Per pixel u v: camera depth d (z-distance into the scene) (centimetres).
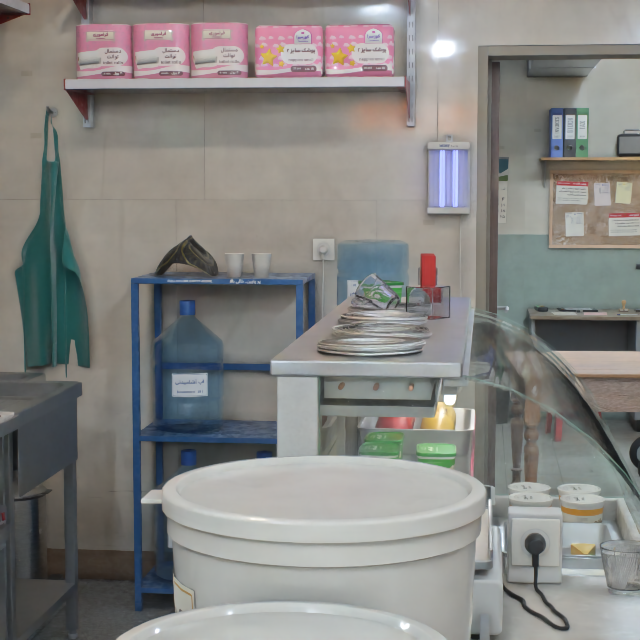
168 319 559.9
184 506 118.2
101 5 551.6
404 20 539.1
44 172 556.2
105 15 551.8
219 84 513.1
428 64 539.6
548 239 960.3
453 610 119.6
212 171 552.6
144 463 566.4
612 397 614.1
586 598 240.4
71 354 565.7
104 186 558.0
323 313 552.8
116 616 523.3
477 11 535.8
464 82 538.7
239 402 559.8
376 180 545.8
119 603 539.8
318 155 547.4
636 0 528.9
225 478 131.7
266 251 553.1
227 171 552.0
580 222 955.6
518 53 535.4
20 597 477.8
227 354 558.6
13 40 556.8
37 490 553.5
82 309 561.7
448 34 537.7
